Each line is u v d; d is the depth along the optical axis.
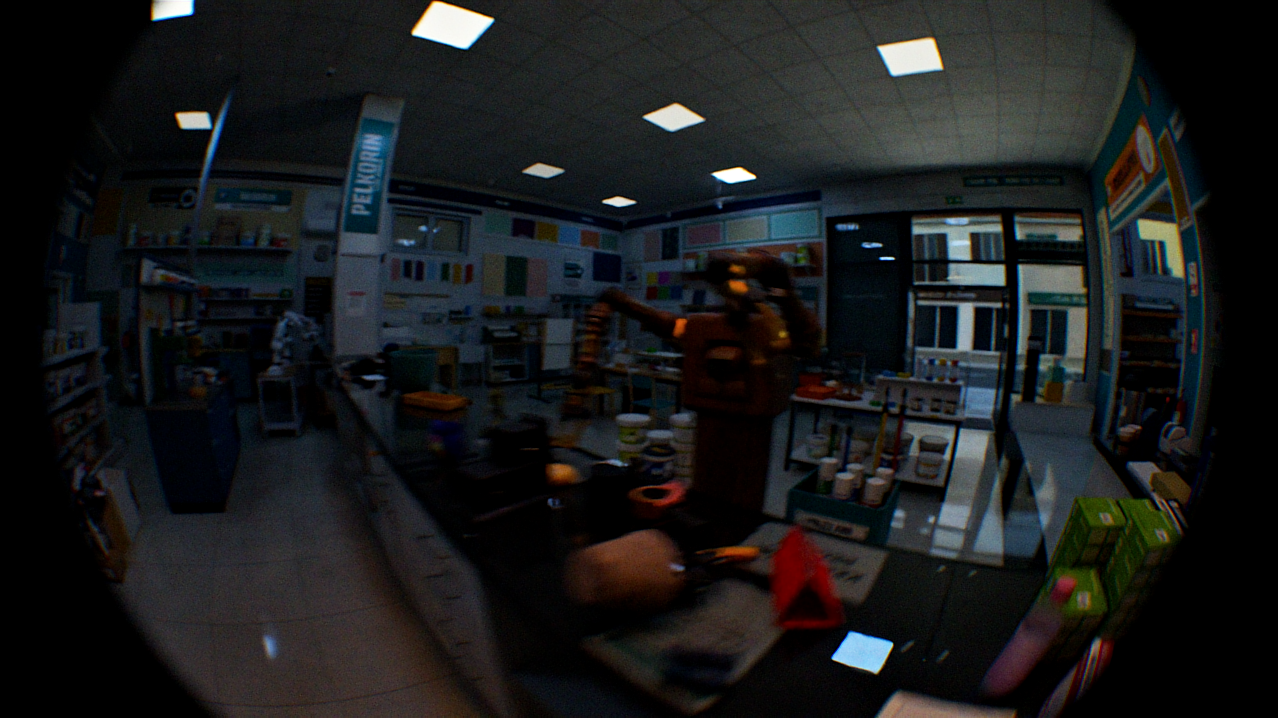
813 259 7.146
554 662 0.833
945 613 0.436
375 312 4.016
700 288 8.957
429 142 5.336
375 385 2.339
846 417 5.627
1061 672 0.150
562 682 0.755
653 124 5.052
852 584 0.589
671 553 0.543
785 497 3.029
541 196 8.619
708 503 1.000
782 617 0.515
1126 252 2.979
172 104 2.088
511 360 8.146
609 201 9.034
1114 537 0.250
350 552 1.833
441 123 4.747
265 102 3.104
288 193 5.175
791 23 2.662
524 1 2.507
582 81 3.938
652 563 0.523
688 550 0.679
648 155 6.205
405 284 6.923
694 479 1.397
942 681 0.284
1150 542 0.136
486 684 0.870
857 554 0.691
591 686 0.749
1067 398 3.663
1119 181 2.191
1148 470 0.507
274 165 4.892
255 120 3.425
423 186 6.978
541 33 3.001
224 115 2.377
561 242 9.363
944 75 2.812
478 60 3.358
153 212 3.255
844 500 1.869
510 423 0.985
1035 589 0.387
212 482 1.697
